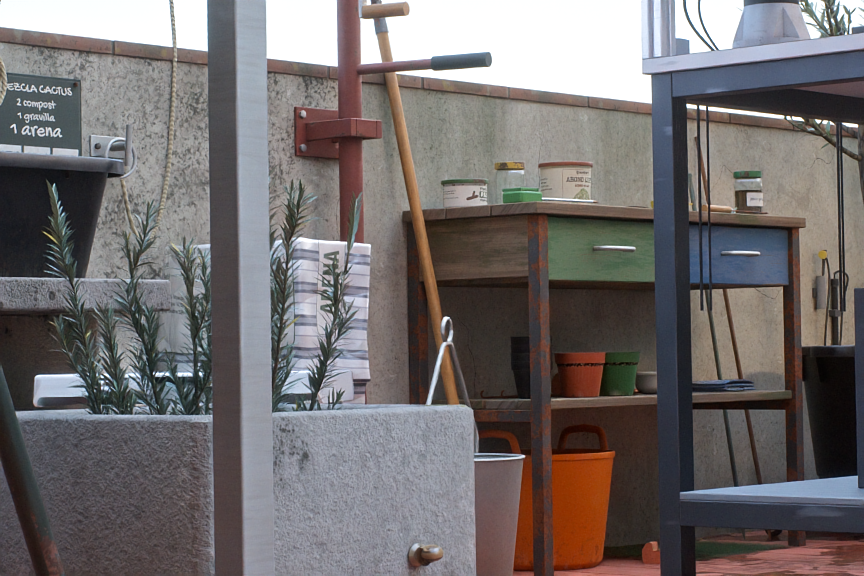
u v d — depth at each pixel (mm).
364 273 4170
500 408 4769
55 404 2951
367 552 2079
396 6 4510
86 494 2030
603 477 4888
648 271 4954
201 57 4482
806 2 5564
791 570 4766
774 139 5960
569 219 4759
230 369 1817
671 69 3642
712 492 3614
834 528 3449
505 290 5146
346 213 4637
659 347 3666
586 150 5377
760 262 5271
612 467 5418
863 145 5692
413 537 2125
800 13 3728
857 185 6252
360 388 4163
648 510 5517
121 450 1999
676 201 3655
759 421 5868
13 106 4133
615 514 5421
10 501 2101
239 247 1813
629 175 5496
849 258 6209
